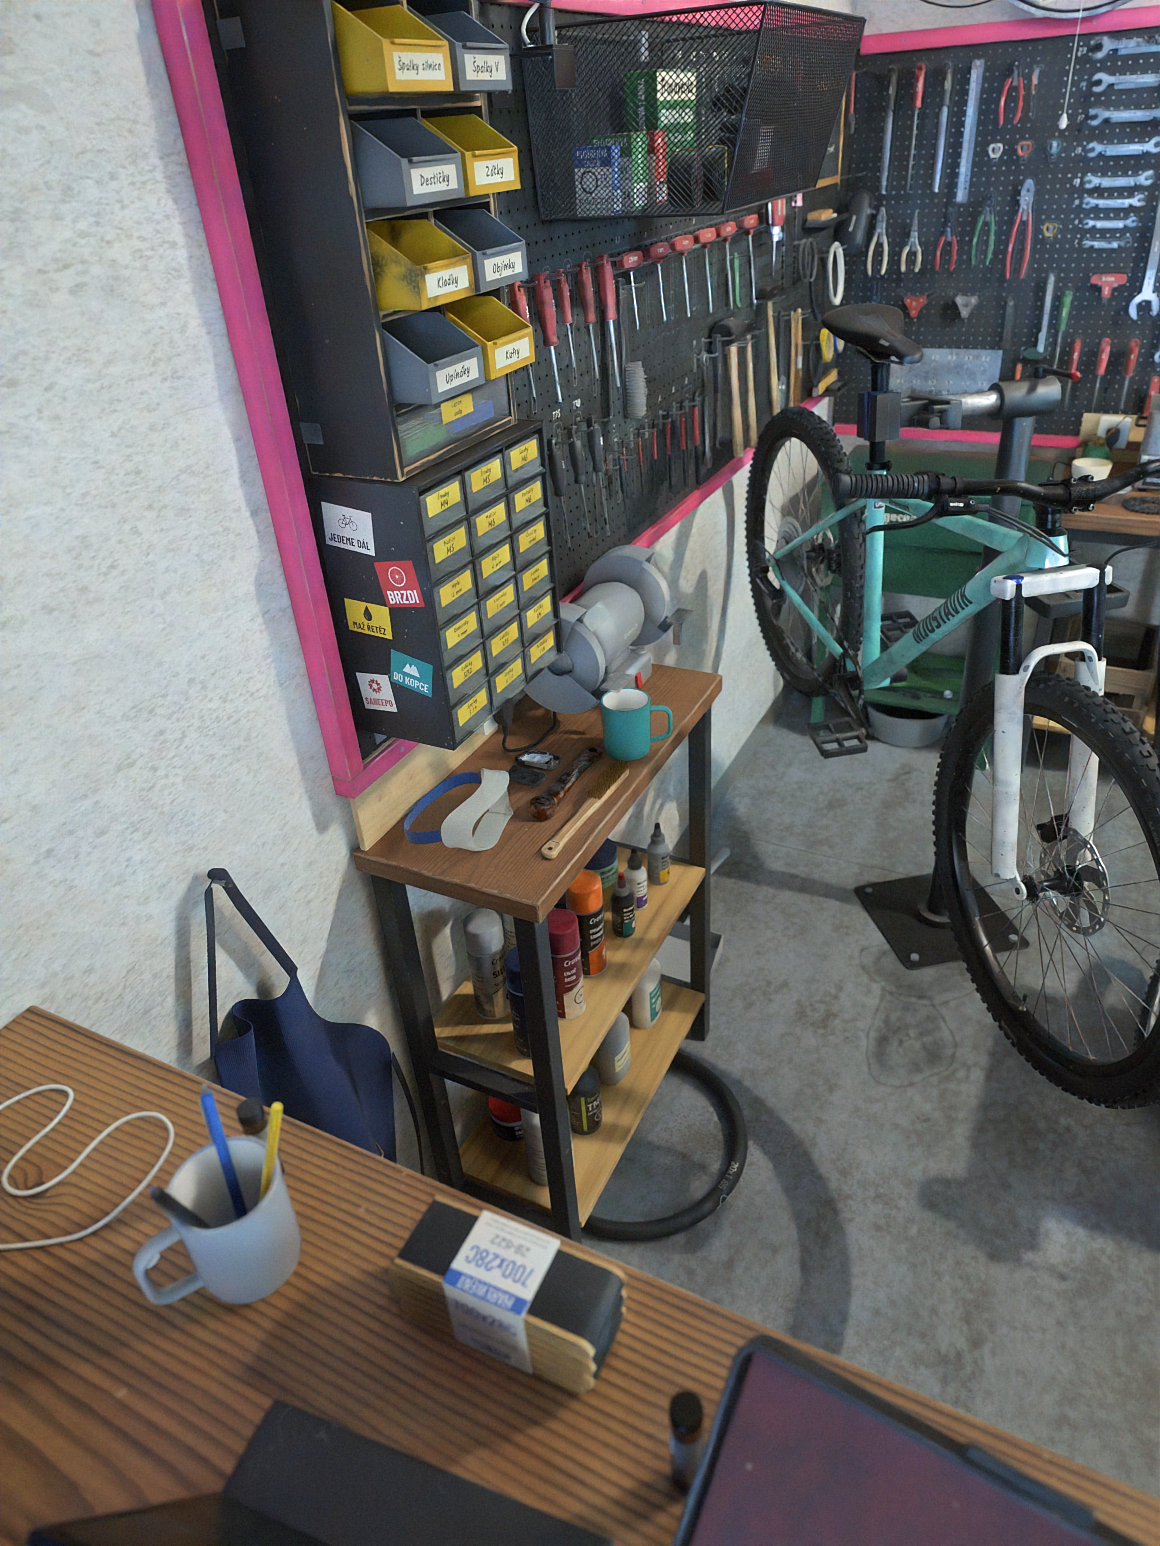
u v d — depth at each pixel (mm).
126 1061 976
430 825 1540
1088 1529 478
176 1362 729
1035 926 2631
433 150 1103
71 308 950
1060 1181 2012
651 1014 2189
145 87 974
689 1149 2129
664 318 1988
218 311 1101
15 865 1011
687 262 2120
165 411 1065
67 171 921
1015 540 1537
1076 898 1619
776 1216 1987
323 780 1417
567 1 1517
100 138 943
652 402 2099
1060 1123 2125
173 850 1194
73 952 1095
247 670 1245
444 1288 695
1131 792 1365
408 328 1228
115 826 1112
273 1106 717
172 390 1068
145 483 1061
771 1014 2433
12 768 988
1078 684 1471
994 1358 1738
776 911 2745
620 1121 2008
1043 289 2950
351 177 1023
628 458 2048
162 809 1167
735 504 2763
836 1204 2001
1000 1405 1675
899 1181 2035
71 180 926
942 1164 2061
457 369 1164
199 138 1008
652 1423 675
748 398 2511
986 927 2631
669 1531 623
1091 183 2759
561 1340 662
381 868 1482
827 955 2590
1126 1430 1632
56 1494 662
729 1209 2007
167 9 954
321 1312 754
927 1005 2426
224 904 1288
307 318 1132
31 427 938
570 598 1911
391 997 1685
